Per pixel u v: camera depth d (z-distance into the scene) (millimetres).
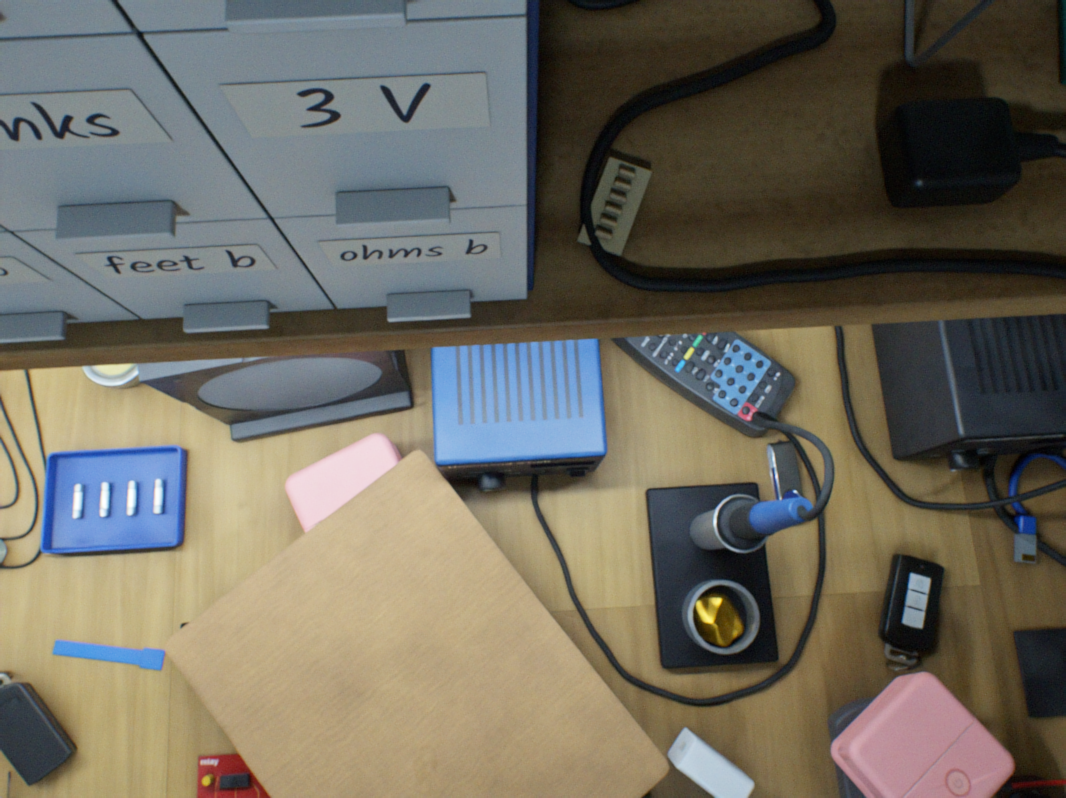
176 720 561
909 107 267
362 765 514
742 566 576
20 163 169
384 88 150
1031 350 516
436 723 523
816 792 554
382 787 510
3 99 146
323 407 599
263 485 597
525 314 272
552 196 281
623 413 612
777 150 286
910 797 484
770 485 601
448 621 539
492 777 517
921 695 508
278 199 191
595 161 279
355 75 146
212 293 248
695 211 281
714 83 287
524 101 157
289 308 266
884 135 278
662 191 282
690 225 279
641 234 278
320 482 556
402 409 603
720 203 281
